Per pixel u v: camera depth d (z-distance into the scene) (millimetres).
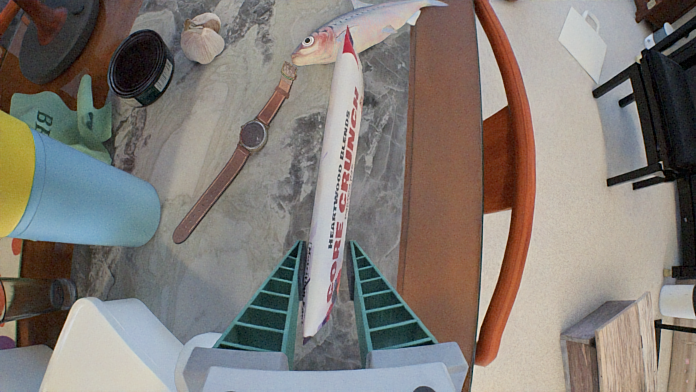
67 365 169
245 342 93
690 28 1085
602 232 1259
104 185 185
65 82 294
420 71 349
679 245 1334
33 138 117
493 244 1176
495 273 1153
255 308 100
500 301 318
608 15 1630
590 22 1566
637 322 907
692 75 1225
